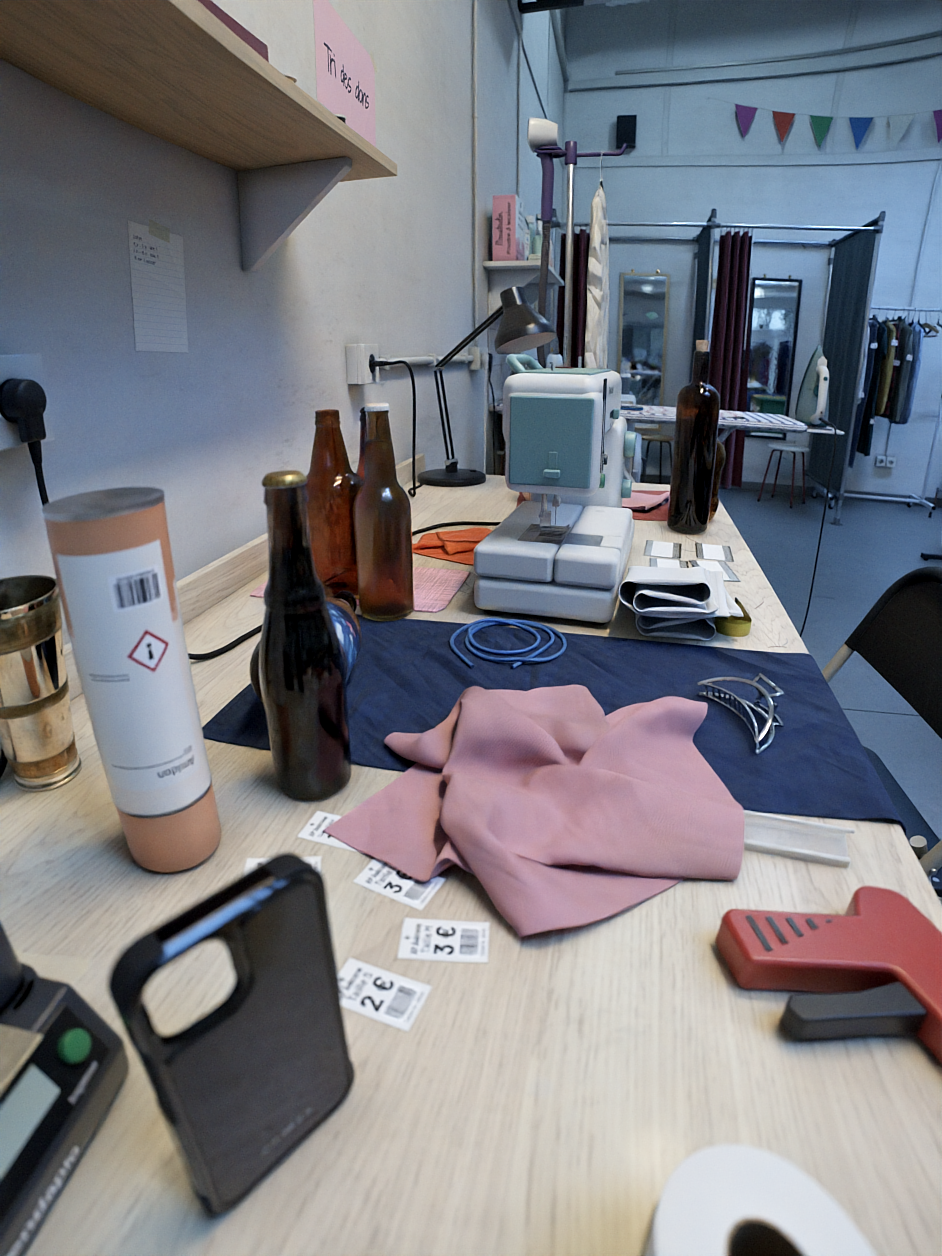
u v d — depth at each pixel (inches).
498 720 19.70
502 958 13.76
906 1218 8.85
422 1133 10.14
